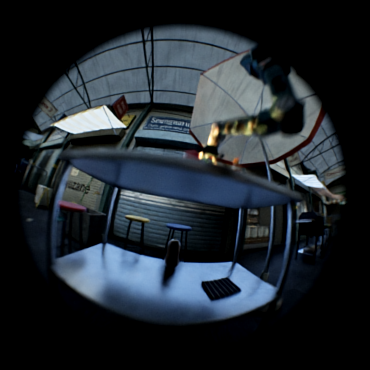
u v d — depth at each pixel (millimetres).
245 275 412
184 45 814
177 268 524
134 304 183
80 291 125
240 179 237
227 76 486
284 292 328
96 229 1059
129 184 517
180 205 1832
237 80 499
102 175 408
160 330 213
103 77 1351
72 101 1652
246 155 1656
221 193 396
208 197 518
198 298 264
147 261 541
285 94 84
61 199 1528
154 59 1184
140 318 133
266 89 466
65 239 688
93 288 170
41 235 401
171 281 378
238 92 646
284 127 123
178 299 254
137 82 1806
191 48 881
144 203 1779
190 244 1668
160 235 1669
